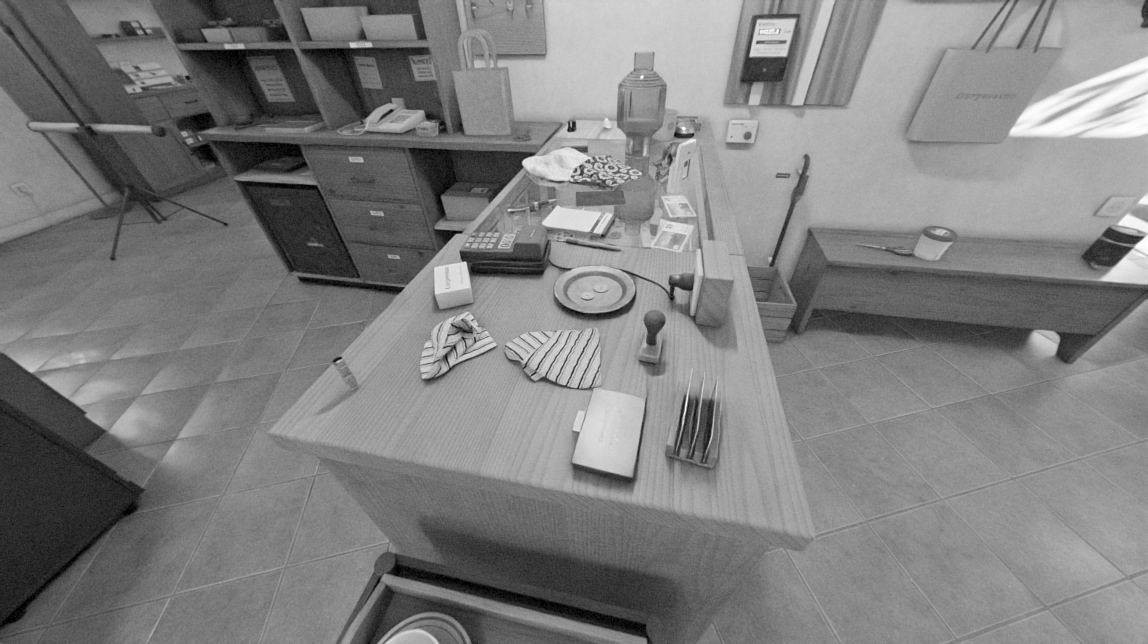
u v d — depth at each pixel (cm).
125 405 168.5
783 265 205.3
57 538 113.8
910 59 143.5
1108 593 107.9
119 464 146.3
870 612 105.8
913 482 133.5
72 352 196.1
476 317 65.6
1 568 104.1
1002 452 141.4
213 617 108.5
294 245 220.5
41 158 308.5
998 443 144.3
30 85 242.8
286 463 144.9
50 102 248.0
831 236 180.1
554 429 48.0
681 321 63.5
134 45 354.5
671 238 85.8
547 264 78.5
